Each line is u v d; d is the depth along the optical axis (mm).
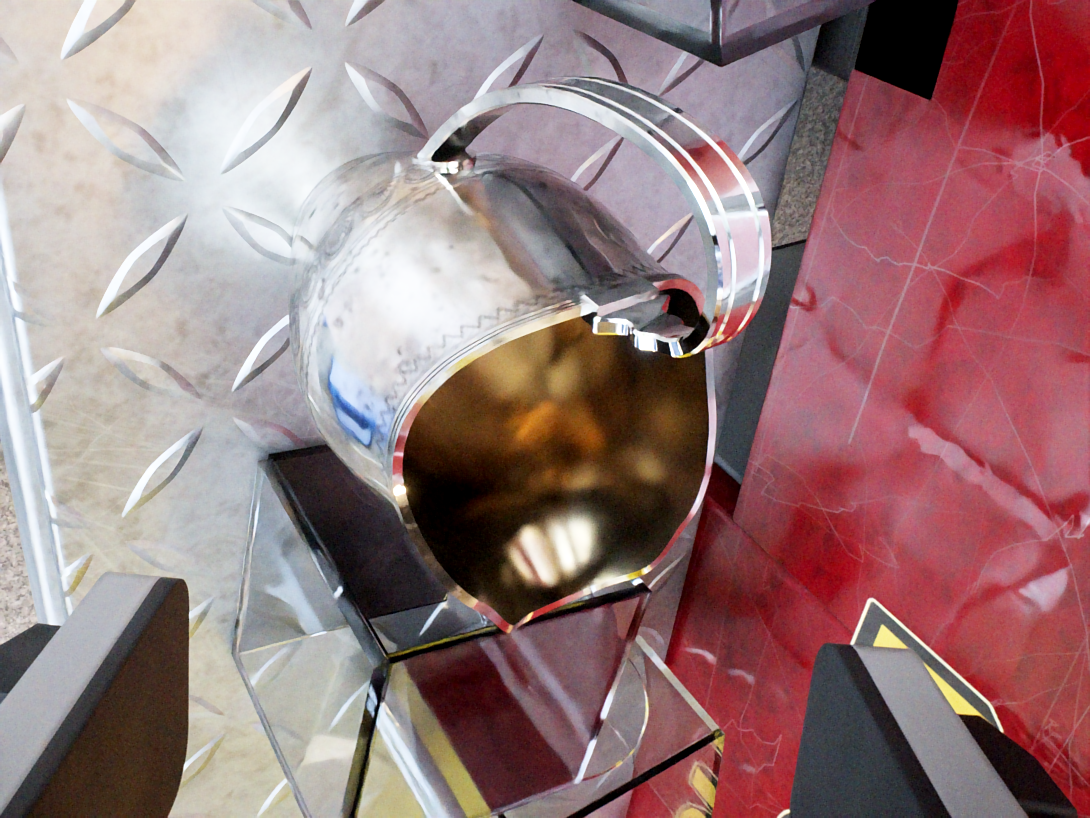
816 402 341
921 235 292
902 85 288
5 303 247
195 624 307
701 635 423
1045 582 275
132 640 80
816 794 84
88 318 243
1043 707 282
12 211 222
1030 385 269
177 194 238
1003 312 273
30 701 72
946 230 284
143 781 84
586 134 284
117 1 211
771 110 312
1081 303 252
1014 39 254
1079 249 250
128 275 242
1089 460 257
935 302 292
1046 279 259
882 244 305
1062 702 276
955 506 298
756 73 302
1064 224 252
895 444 314
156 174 233
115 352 250
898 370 308
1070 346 256
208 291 254
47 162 221
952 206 281
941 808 64
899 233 298
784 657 379
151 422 265
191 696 321
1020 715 289
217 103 231
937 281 290
